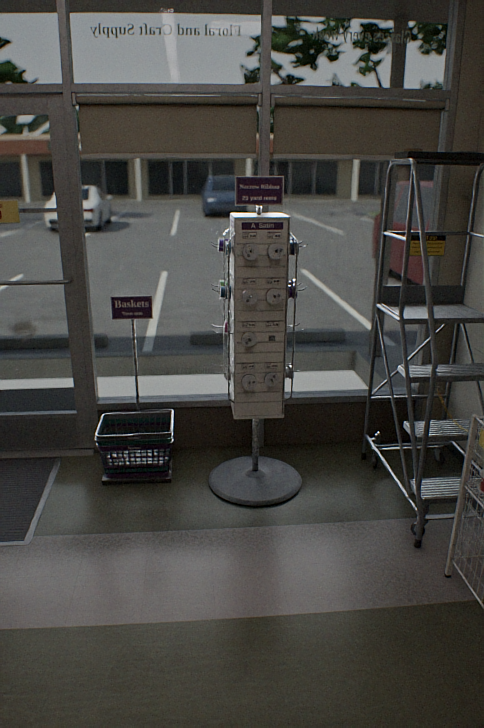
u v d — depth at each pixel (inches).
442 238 118.12
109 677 76.23
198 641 82.59
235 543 105.16
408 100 117.74
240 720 70.07
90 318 129.86
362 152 121.77
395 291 121.12
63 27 107.47
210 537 106.90
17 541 104.94
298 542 105.43
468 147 121.77
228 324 106.90
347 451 140.19
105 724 69.31
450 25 115.84
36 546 103.73
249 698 73.21
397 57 177.74
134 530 108.87
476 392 126.19
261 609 88.91
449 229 127.69
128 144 117.23
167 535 107.43
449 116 119.33
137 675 76.63
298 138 119.70
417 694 73.46
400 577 95.89
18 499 118.52
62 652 80.23
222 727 69.12
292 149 120.37
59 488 123.25
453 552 93.81
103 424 130.98
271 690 74.41
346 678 76.17
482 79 117.12
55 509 115.45
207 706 72.03
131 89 112.43
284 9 169.98
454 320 110.11
